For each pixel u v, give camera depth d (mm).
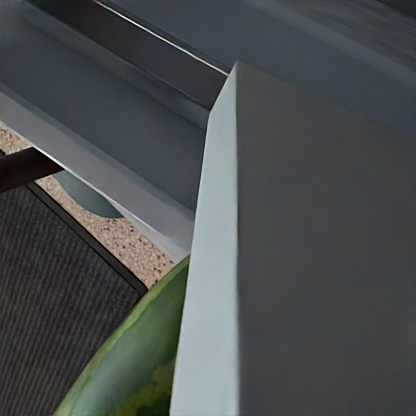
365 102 227
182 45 224
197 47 256
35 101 226
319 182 51
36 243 1784
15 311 1933
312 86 235
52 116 221
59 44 279
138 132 233
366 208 50
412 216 53
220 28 249
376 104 225
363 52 225
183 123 252
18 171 1349
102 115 234
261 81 64
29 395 2026
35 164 1379
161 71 228
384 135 66
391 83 221
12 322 1959
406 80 218
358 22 260
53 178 1679
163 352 63
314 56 233
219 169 52
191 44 257
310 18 236
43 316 1865
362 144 61
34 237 1781
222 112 61
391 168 59
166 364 62
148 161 217
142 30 228
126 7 269
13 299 1921
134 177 207
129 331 68
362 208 50
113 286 1664
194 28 255
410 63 228
